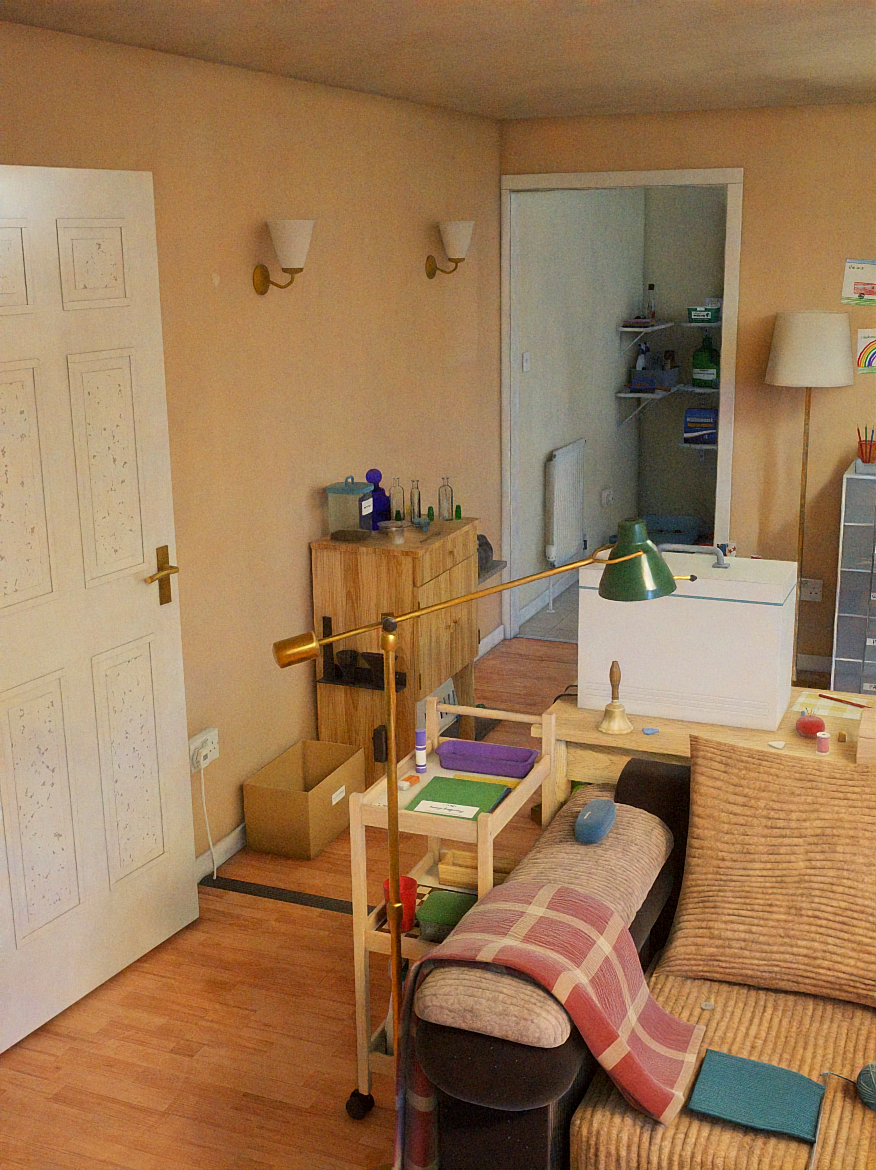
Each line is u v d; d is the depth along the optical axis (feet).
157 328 11.003
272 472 13.836
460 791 9.267
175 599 11.575
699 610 10.023
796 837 8.380
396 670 14.589
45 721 10.352
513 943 7.474
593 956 7.542
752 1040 7.922
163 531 11.341
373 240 15.545
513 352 19.772
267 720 14.173
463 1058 7.122
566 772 10.297
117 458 10.743
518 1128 7.315
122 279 10.582
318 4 9.236
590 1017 7.134
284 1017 10.808
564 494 22.340
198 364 12.409
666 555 10.615
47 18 9.632
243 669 13.626
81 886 10.904
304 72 13.088
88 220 10.177
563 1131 7.625
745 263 18.139
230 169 12.631
